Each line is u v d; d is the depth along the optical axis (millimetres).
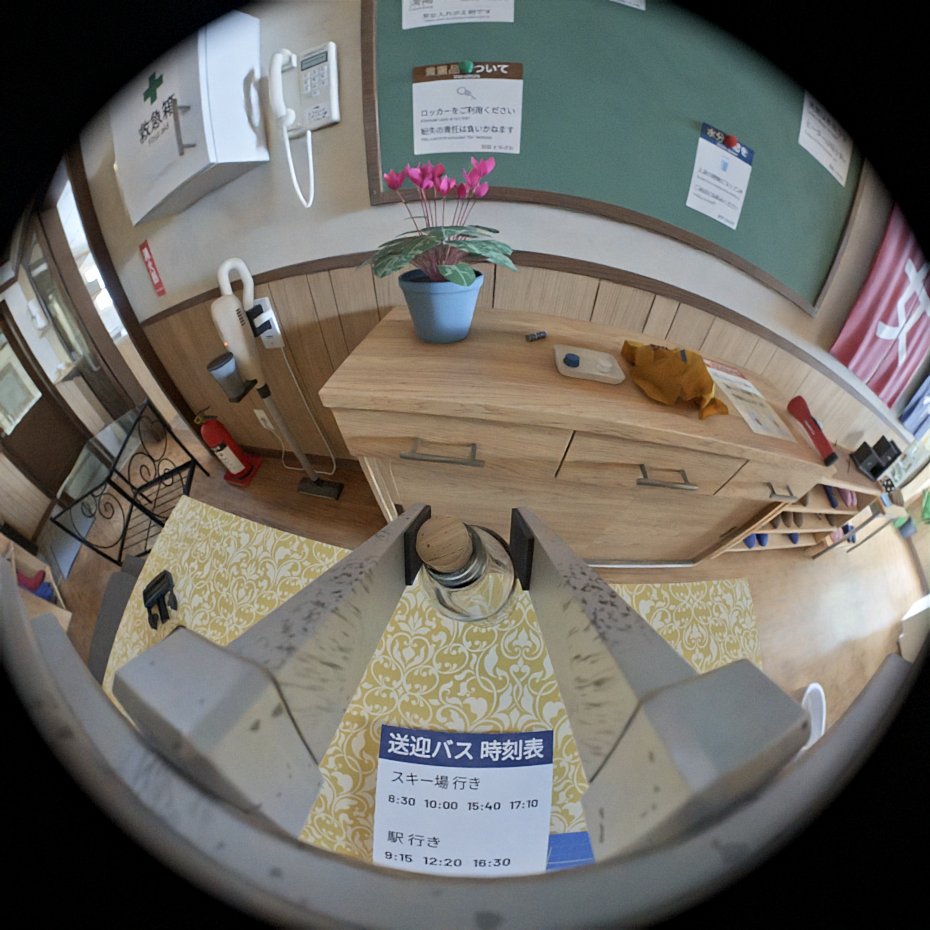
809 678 391
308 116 232
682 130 180
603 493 540
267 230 458
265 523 1046
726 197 248
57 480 928
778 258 280
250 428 1130
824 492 588
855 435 484
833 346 310
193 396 993
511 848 80
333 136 294
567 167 324
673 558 834
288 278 574
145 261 428
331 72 156
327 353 770
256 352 640
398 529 67
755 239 282
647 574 914
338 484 1155
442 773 134
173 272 497
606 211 371
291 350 767
